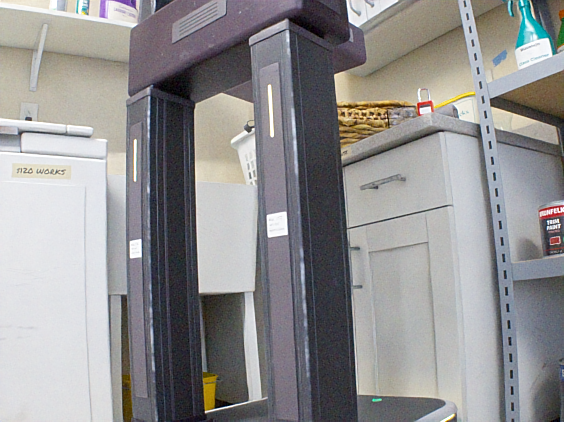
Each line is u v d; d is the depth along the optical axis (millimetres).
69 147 1304
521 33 1250
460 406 1091
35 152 1258
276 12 833
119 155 2157
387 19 1807
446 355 1140
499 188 1187
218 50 923
